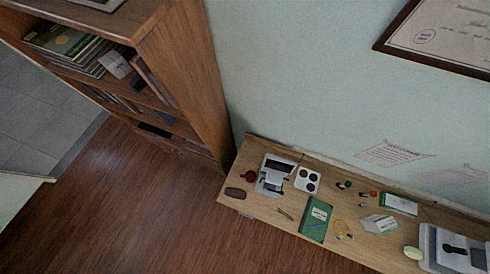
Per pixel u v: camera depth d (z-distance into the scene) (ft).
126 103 3.164
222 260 5.613
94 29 1.143
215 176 6.630
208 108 2.662
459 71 1.388
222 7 1.720
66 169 6.714
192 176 6.627
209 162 4.638
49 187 6.374
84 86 3.141
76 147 7.055
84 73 2.494
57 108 7.747
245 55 2.164
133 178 6.592
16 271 5.487
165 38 1.400
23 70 8.562
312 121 2.900
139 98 2.413
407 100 1.865
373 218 3.576
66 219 6.053
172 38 1.470
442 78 1.536
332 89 2.122
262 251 5.710
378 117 2.249
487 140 1.933
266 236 5.874
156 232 5.910
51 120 7.518
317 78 2.059
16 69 8.585
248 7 1.624
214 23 1.920
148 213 6.133
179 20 1.471
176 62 1.623
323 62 1.840
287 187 4.066
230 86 2.894
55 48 2.213
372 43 1.498
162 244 5.777
